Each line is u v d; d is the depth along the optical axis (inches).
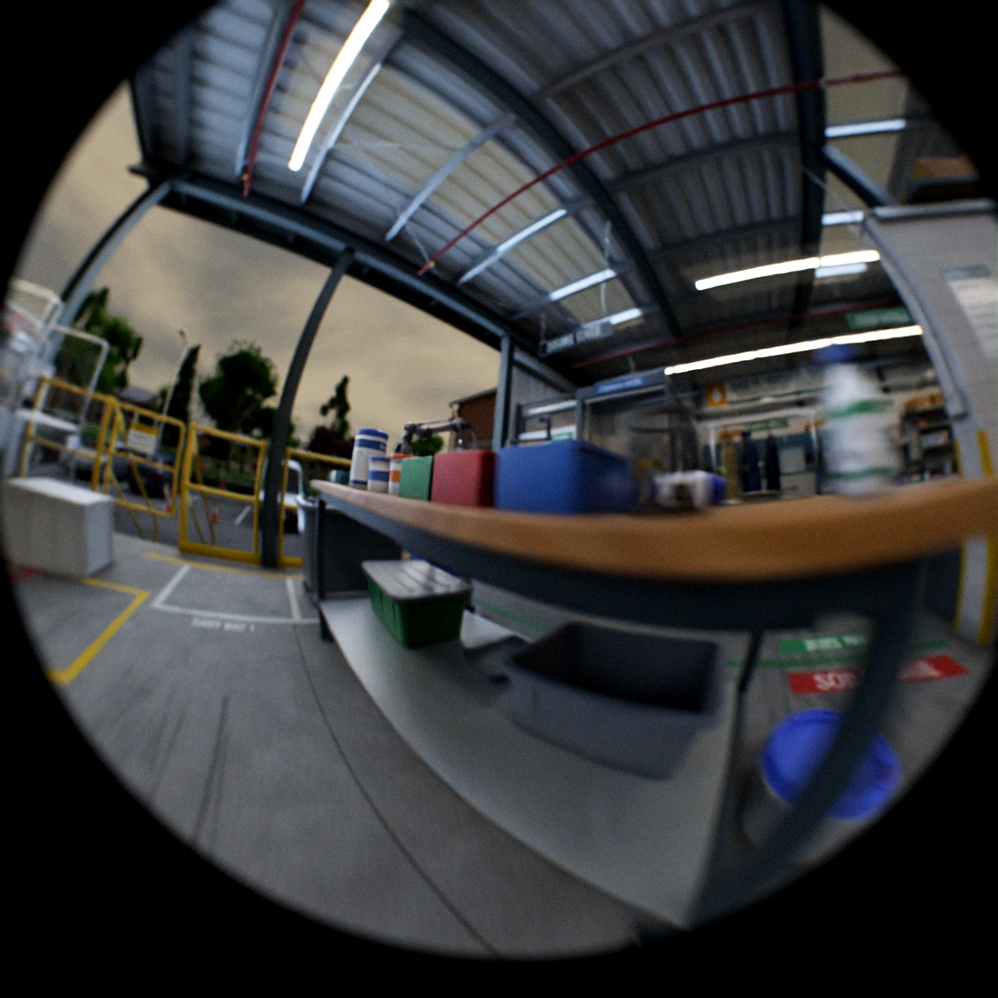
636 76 27.42
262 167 42.11
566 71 30.56
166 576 21.76
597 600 7.83
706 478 14.23
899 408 64.18
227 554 48.71
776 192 48.11
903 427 60.81
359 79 23.26
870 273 48.40
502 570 10.75
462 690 22.78
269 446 66.45
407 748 16.02
